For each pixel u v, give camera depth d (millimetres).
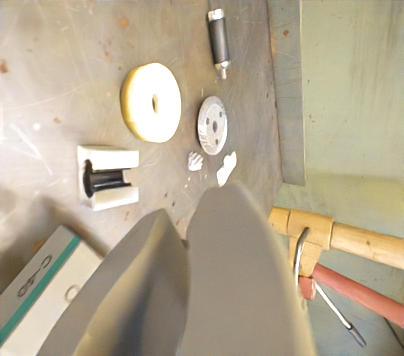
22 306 151
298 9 451
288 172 682
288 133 612
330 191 668
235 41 392
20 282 167
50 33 174
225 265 53
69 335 58
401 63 431
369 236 553
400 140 497
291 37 484
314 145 620
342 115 538
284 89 554
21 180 169
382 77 457
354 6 426
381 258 536
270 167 606
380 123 502
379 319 839
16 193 168
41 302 151
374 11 415
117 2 213
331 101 535
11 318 149
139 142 252
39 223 182
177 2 274
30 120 169
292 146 626
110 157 192
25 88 165
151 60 253
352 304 881
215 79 356
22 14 160
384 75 454
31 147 172
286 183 709
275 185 658
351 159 581
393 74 446
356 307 877
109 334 62
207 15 323
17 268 174
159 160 280
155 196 281
